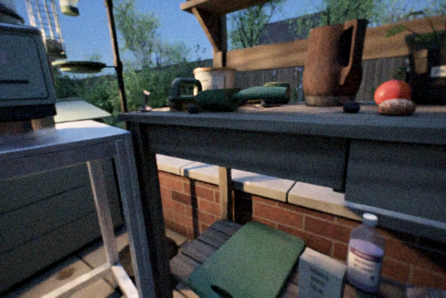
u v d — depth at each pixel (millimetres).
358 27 416
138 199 591
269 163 393
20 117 469
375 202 295
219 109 505
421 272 685
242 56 796
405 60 3748
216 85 677
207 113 469
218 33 812
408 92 406
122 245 1295
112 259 956
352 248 625
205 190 1155
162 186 1369
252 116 383
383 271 746
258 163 407
